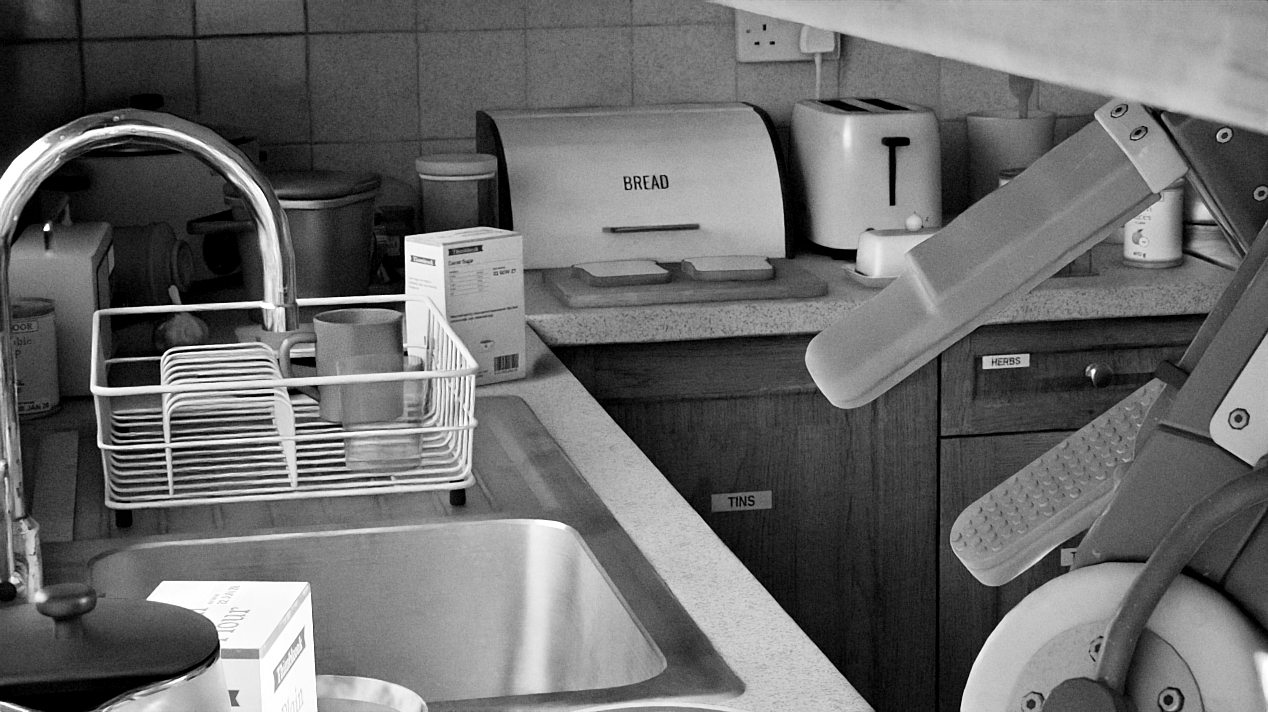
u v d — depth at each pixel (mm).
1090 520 682
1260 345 477
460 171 3117
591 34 3566
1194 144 616
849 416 3123
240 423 2431
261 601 1245
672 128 3400
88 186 3094
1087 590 476
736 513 3113
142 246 2967
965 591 3194
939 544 3177
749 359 3080
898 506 3155
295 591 1261
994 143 3559
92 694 1097
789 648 1717
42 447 2335
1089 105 3739
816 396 3115
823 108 3402
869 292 3099
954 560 3183
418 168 3144
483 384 2585
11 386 1728
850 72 3654
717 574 1895
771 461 3111
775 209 3353
